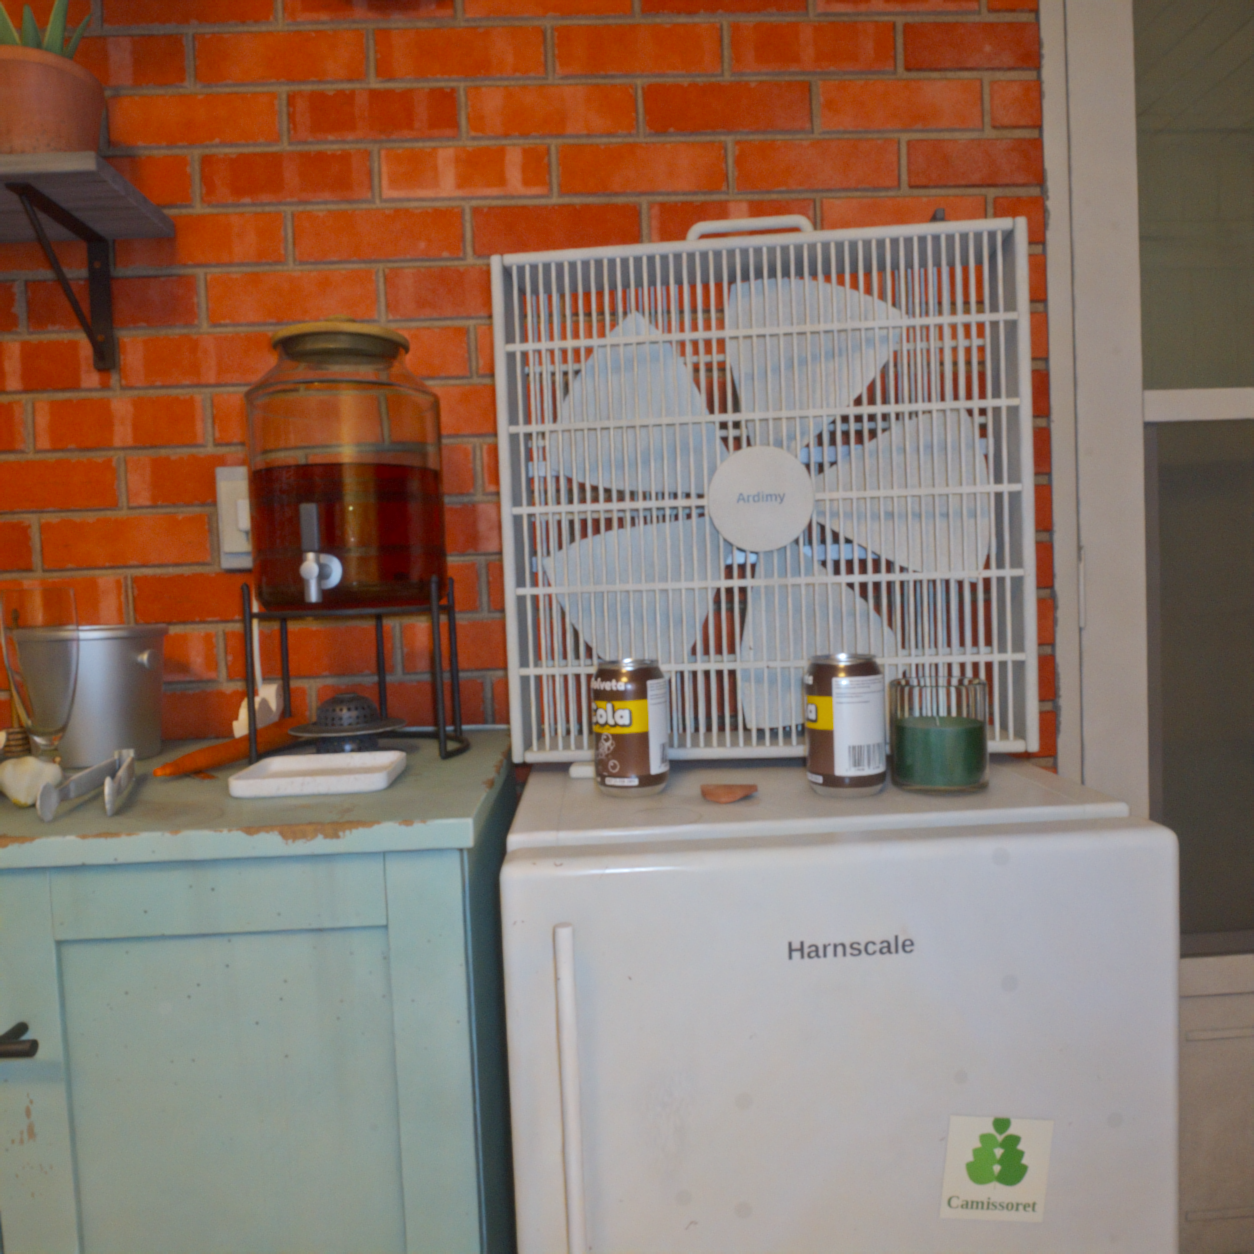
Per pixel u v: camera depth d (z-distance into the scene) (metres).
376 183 1.098
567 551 0.918
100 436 1.095
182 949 0.680
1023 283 0.846
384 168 1.095
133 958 0.679
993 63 1.118
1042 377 1.136
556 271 0.914
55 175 0.915
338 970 0.685
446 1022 0.682
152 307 1.091
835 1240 0.651
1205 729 1.171
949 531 0.864
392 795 0.751
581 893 0.634
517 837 0.696
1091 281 1.137
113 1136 0.684
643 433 0.926
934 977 0.646
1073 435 1.141
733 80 1.110
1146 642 1.159
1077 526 1.154
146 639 0.965
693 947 0.638
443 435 1.111
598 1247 0.644
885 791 0.785
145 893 0.670
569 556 0.919
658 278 0.879
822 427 0.887
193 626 1.111
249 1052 0.685
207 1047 0.684
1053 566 1.150
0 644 1.100
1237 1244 1.206
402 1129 0.684
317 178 1.092
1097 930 0.649
